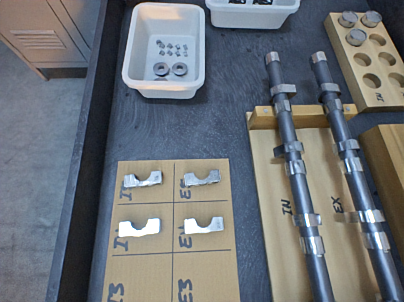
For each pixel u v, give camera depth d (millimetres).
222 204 321
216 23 452
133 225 302
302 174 271
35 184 1069
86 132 290
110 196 320
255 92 405
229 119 381
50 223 1006
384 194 333
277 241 298
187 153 352
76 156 274
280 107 307
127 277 280
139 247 294
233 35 458
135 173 331
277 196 322
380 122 395
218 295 278
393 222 319
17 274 925
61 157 1127
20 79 1292
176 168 338
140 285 277
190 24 425
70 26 960
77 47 1074
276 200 320
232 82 411
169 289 277
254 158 343
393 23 456
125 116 372
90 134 301
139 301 271
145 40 420
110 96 377
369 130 356
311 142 359
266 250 295
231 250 298
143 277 281
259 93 405
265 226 305
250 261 298
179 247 296
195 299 275
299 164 273
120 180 326
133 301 270
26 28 958
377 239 246
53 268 227
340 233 307
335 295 278
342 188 332
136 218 307
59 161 1119
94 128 313
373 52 428
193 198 322
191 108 385
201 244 299
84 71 1339
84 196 278
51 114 1217
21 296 897
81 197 271
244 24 454
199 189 328
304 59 443
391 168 319
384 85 398
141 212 311
